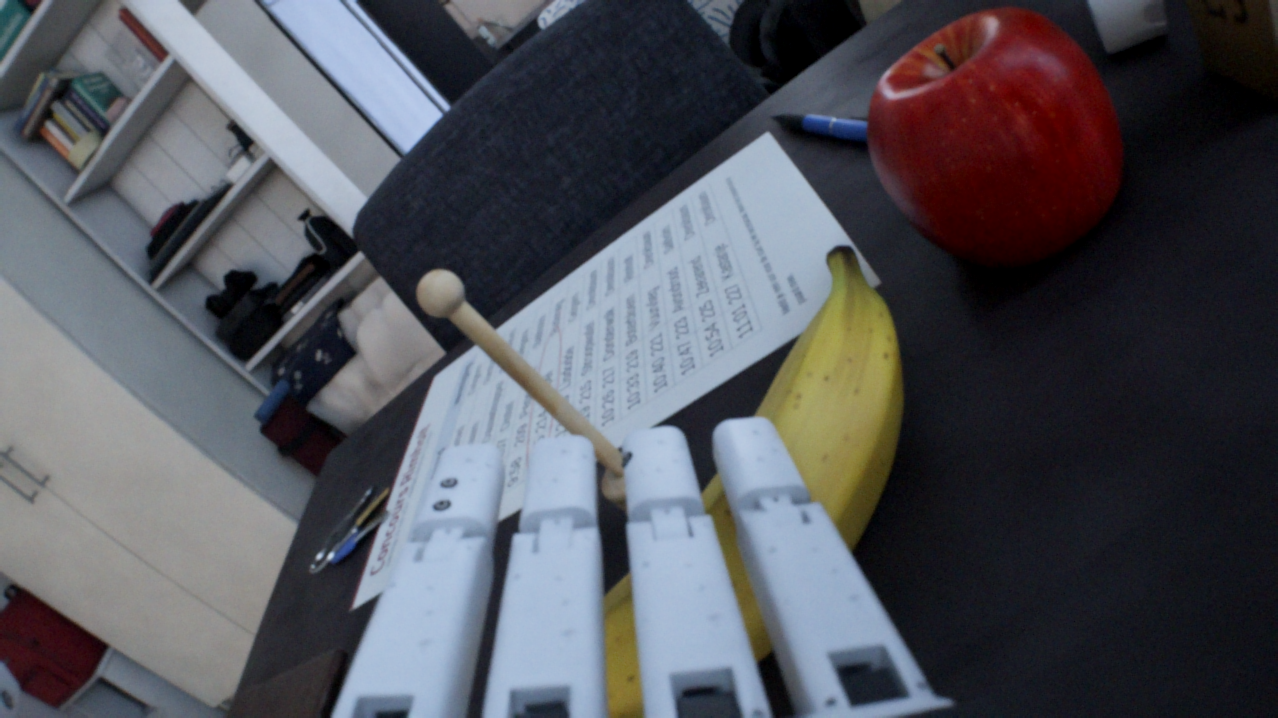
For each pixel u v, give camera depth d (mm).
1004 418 167
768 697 155
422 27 3761
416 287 658
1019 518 146
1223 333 138
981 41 185
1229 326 138
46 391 1430
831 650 83
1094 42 254
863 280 200
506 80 623
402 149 2278
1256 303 137
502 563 269
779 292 277
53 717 1869
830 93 397
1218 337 139
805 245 290
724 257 331
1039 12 303
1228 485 117
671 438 143
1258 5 150
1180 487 124
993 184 175
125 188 1742
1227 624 101
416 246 649
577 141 641
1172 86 204
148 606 1814
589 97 631
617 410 294
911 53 206
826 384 166
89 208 1610
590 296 408
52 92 1438
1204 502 119
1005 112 165
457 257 657
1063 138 165
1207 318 144
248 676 354
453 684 85
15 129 1432
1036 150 166
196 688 2022
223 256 1896
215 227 1791
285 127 1697
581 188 654
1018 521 145
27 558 1671
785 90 453
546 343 401
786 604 93
